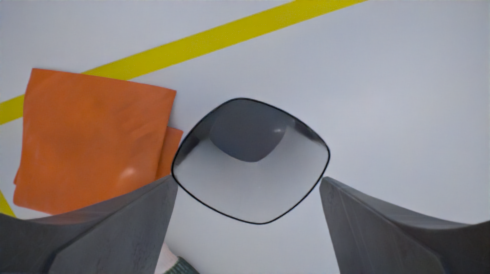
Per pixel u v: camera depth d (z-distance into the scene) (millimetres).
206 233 292
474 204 292
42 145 264
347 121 280
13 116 276
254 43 270
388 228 85
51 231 63
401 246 78
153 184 127
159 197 127
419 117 280
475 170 288
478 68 275
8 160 281
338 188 125
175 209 289
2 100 274
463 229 57
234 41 270
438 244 65
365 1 267
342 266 124
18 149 280
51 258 62
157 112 262
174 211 289
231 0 265
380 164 286
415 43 272
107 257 85
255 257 296
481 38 272
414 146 284
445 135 283
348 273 117
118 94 260
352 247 112
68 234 69
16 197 270
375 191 289
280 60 272
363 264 102
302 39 270
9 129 278
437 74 276
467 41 272
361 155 284
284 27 269
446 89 277
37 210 269
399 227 81
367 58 273
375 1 267
